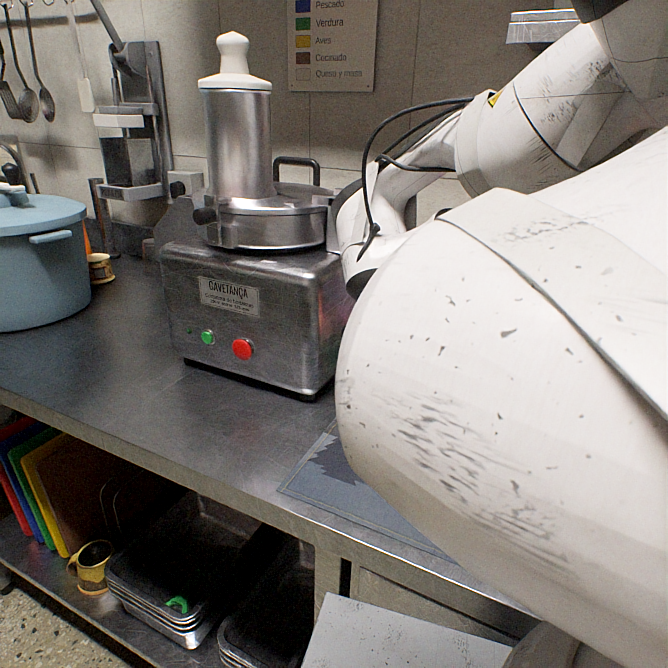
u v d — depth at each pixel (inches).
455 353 3.96
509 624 18.60
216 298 29.90
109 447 27.67
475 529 3.93
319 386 29.93
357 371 4.70
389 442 4.46
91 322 40.89
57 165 61.25
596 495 3.24
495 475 3.65
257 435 27.35
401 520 21.85
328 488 23.58
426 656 15.11
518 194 4.88
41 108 54.04
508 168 16.66
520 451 3.52
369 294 4.90
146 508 54.76
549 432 3.40
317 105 42.41
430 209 41.40
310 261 28.01
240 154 27.29
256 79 26.42
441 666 14.85
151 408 29.49
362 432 4.76
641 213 3.85
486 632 19.52
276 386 32.26
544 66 15.24
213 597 40.11
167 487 57.22
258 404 30.23
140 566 44.70
